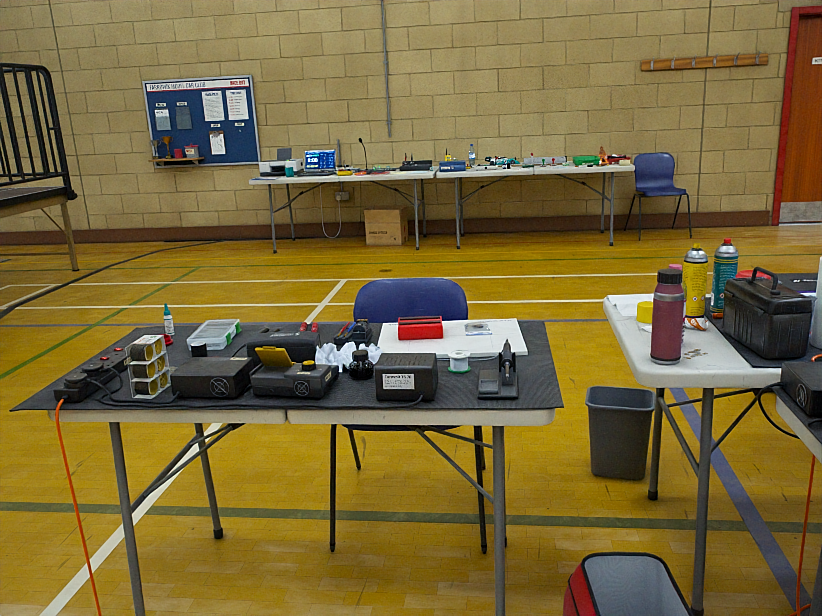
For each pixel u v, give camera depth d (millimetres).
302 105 7523
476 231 7661
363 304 2534
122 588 2181
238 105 7587
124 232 8162
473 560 2230
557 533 2346
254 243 7732
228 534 2432
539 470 2747
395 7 7133
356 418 1600
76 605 2115
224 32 7407
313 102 7501
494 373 1707
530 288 5359
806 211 7297
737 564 2150
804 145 7121
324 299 5337
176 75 7595
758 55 6793
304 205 7833
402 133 7480
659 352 1744
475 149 7436
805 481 2579
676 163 7233
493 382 1644
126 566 2287
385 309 2535
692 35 6877
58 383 1825
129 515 1833
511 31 7066
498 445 1659
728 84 6963
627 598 1721
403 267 6251
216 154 7772
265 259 6876
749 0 6732
